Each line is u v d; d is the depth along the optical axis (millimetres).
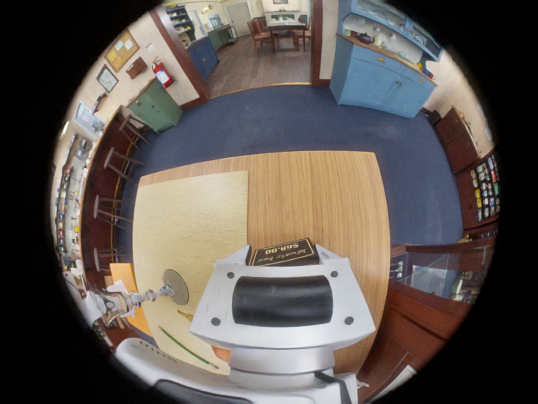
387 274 150
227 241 191
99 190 933
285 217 193
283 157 217
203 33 1525
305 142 1235
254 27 2620
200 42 1208
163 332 141
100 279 945
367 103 1181
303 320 57
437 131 1055
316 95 1402
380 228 171
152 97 980
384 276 151
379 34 385
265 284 74
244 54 2113
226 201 206
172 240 201
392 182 1041
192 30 972
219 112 1501
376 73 750
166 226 209
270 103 1429
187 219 207
